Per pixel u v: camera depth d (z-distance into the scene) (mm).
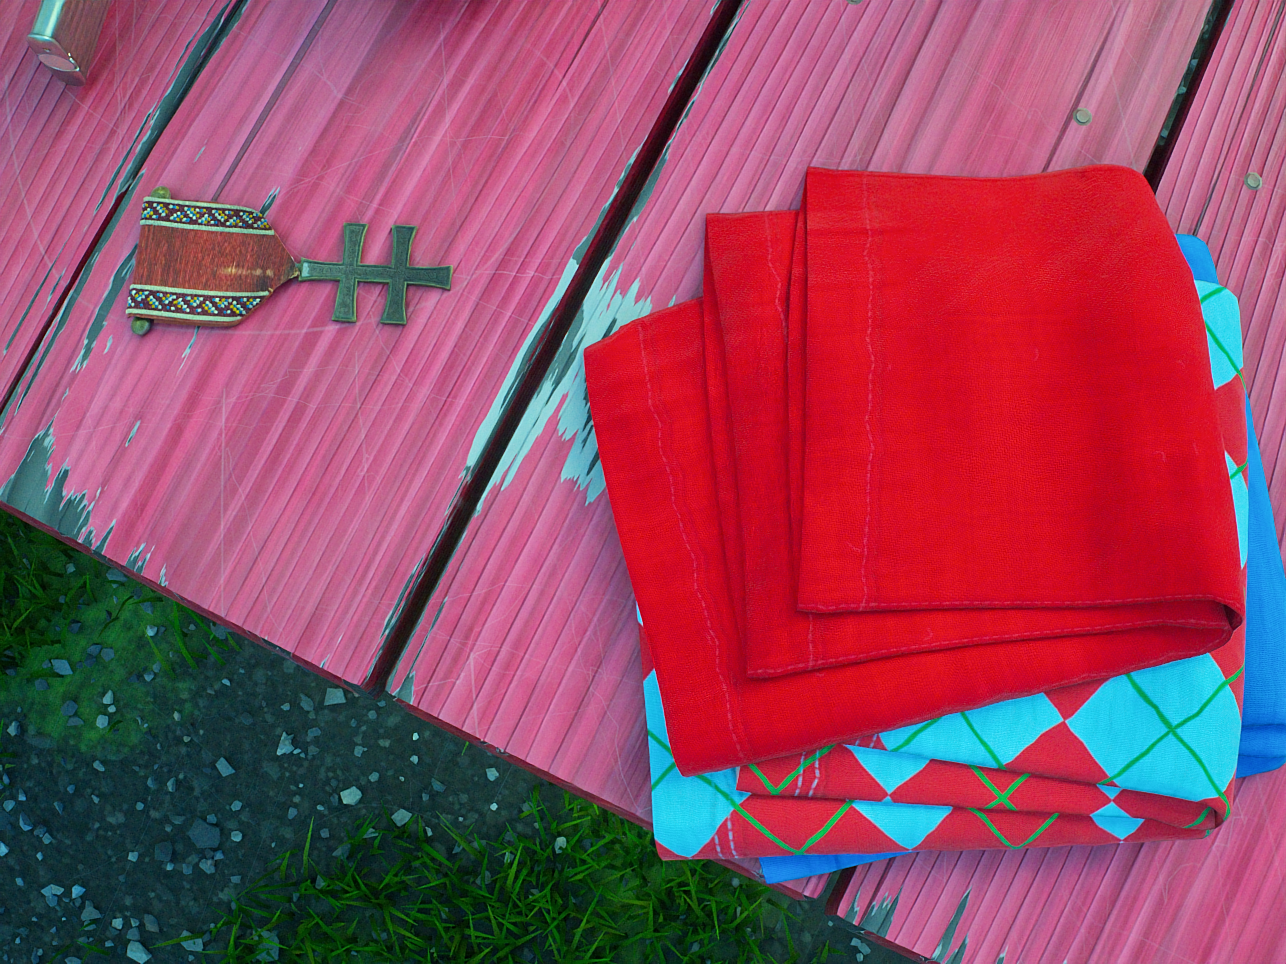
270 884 1212
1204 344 517
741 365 533
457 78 578
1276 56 584
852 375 520
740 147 573
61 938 1200
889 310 526
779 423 524
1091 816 507
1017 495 510
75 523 544
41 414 551
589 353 554
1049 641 501
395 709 1240
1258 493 532
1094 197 550
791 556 515
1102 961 518
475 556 543
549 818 1202
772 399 527
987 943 519
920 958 522
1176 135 580
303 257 564
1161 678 502
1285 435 555
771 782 507
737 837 506
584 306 561
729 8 601
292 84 577
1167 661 500
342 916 1208
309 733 1233
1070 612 502
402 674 535
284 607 539
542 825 1224
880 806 505
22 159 570
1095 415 513
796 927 1210
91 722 1234
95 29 567
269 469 548
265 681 1243
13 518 1266
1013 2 586
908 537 507
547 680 535
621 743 531
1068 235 541
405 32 581
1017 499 510
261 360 556
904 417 514
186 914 1206
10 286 560
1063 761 502
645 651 528
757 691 508
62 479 547
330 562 542
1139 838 511
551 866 1218
